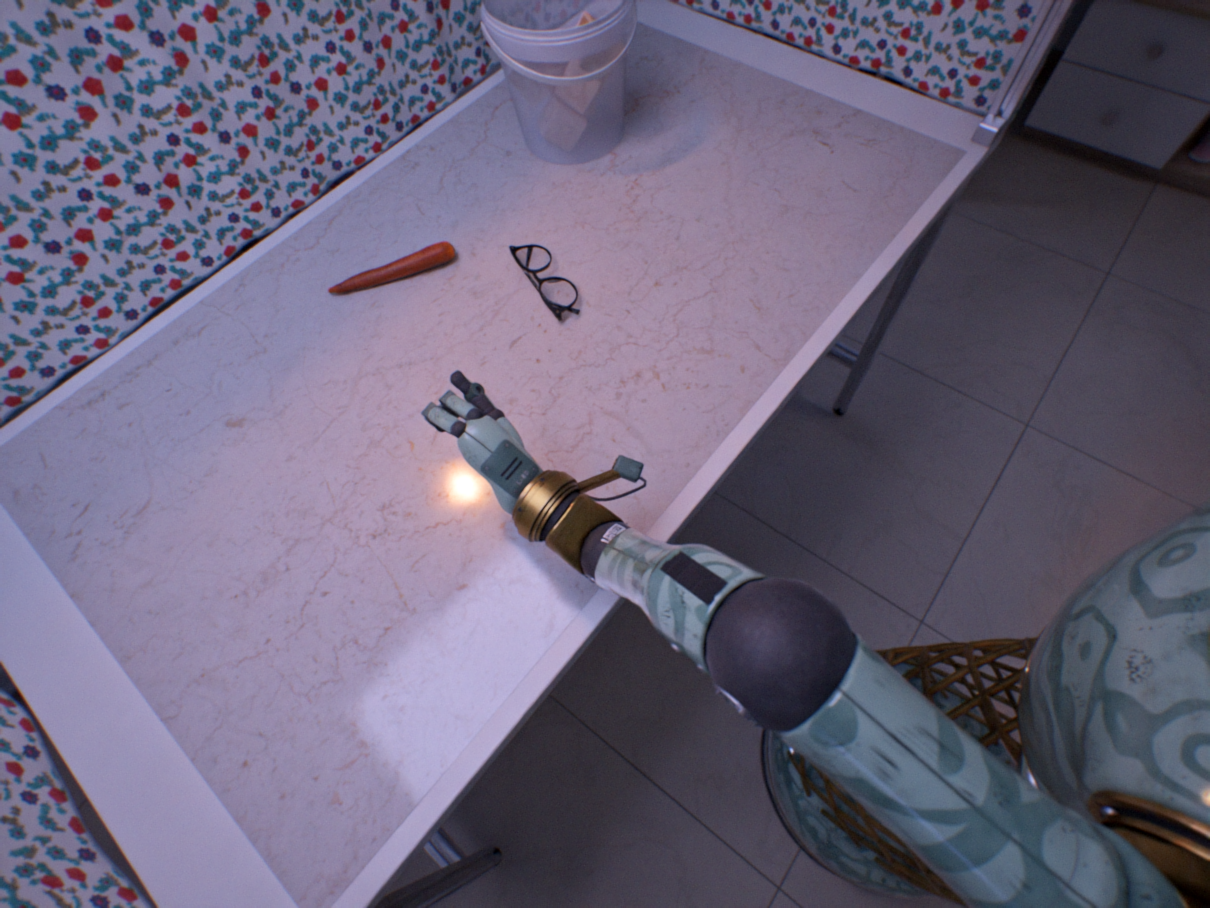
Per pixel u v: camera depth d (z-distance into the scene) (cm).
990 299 168.2
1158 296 165.0
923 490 144.1
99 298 75.0
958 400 154.5
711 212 82.7
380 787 53.3
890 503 143.2
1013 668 79.3
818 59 96.7
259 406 72.9
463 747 54.3
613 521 50.6
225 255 84.1
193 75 69.9
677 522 62.7
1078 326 162.3
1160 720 30.8
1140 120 172.3
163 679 58.8
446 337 75.8
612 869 114.0
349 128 87.5
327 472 68.1
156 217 75.0
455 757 54.0
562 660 57.2
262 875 50.9
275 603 61.6
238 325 79.0
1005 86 80.8
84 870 49.3
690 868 113.3
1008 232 178.9
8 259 66.0
